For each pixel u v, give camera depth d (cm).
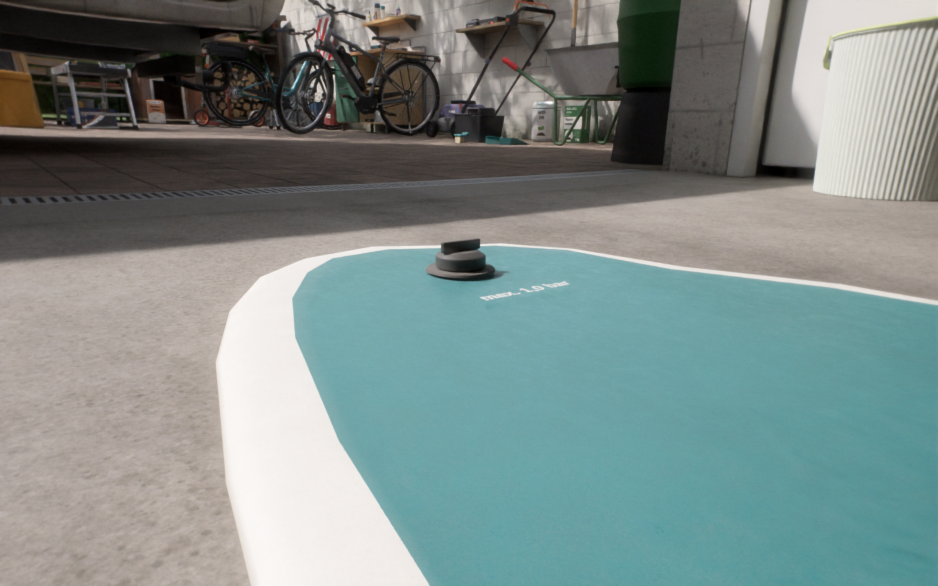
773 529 23.8
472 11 612.2
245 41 939.0
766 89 201.3
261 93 736.3
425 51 681.0
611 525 24.5
